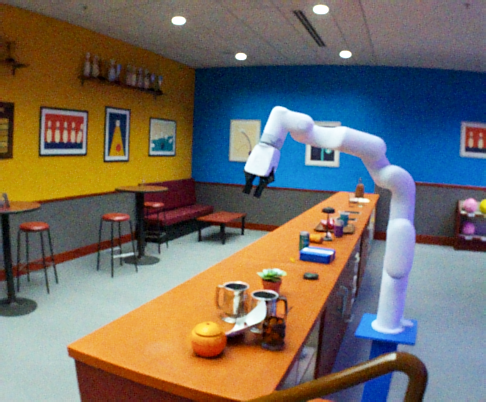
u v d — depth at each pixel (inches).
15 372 99.19
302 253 88.26
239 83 328.29
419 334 111.93
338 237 113.63
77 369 43.88
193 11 190.07
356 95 296.70
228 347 47.18
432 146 280.52
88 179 231.28
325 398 80.80
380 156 52.97
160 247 264.03
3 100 167.06
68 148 212.89
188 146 342.55
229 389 37.91
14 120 175.26
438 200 232.81
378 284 160.81
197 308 59.13
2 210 130.11
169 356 44.03
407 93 283.02
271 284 64.06
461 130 270.96
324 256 86.03
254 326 51.90
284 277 76.01
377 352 55.74
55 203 207.30
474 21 162.16
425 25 182.42
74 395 94.10
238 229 336.36
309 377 68.30
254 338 49.93
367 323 58.39
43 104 191.98
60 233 212.21
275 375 40.94
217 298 57.02
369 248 216.52
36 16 176.50
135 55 260.89
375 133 294.68
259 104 324.15
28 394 89.86
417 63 266.28
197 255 248.78
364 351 102.83
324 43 239.46
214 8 185.33
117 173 256.89
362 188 221.53
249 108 327.42
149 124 285.48
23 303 148.06
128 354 43.58
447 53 227.84
